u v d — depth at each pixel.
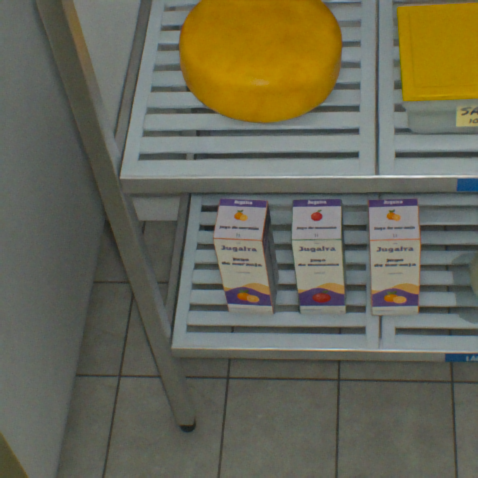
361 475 1.862
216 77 1.352
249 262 1.619
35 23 1.814
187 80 1.405
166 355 1.731
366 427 1.915
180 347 1.711
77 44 1.214
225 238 1.581
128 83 1.528
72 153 2.021
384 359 1.692
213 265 2.158
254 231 1.584
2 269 1.651
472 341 1.664
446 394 1.939
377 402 1.942
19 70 1.734
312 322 1.711
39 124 1.831
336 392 1.962
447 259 1.760
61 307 1.947
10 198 1.688
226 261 1.625
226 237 1.582
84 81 1.255
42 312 1.840
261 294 1.683
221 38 1.377
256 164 1.377
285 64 1.350
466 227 2.157
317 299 1.685
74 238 2.031
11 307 1.689
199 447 1.922
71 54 1.223
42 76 1.849
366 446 1.893
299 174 1.362
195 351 1.715
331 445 1.900
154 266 2.170
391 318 1.702
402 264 1.597
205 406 1.970
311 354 1.696
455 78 1.325
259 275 1.643
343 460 1.881
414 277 1.622
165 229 2.224
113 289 2.146
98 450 1.936
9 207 1.684
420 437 1.894
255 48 1.363
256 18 1.402
